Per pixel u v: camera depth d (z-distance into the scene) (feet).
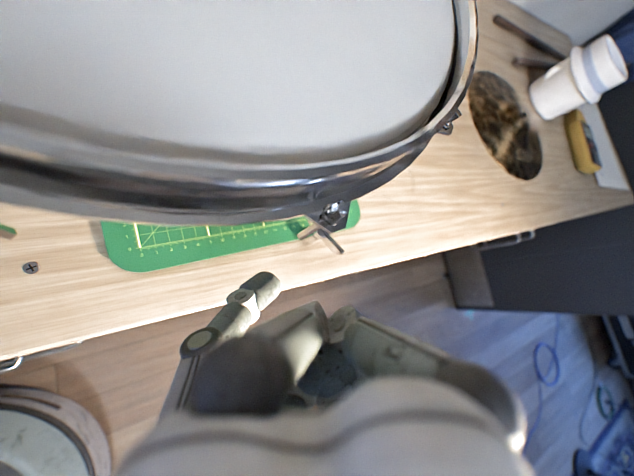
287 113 0.324
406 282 4.898
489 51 1.839
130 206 0.261
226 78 0.296
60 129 0.216
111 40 0.249
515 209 1.518
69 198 0.241
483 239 1.309
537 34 2.389
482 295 4.793
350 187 0.385
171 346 3.027
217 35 0.303
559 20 2.629
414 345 0.233
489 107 1.582
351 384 0.340
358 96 0.390
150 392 2.851
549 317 6.891
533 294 4.073
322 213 0.365
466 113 1.508
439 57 0.524
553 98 1.872
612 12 2.700
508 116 1.599
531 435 5.523
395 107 0.424
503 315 6.021
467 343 5.275
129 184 0.235
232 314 0.421
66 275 0.568
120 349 2.819
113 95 0.239
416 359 0.216
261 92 0.313
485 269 4.710
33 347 0.523
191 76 0.277
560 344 6.833
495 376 0.185
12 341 0.513
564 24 2.700
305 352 0.222
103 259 0.603
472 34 0.540
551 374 6.349
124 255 0.614
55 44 0.228
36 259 0.553
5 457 1.786
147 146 0.243
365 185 0.412
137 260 0.623
